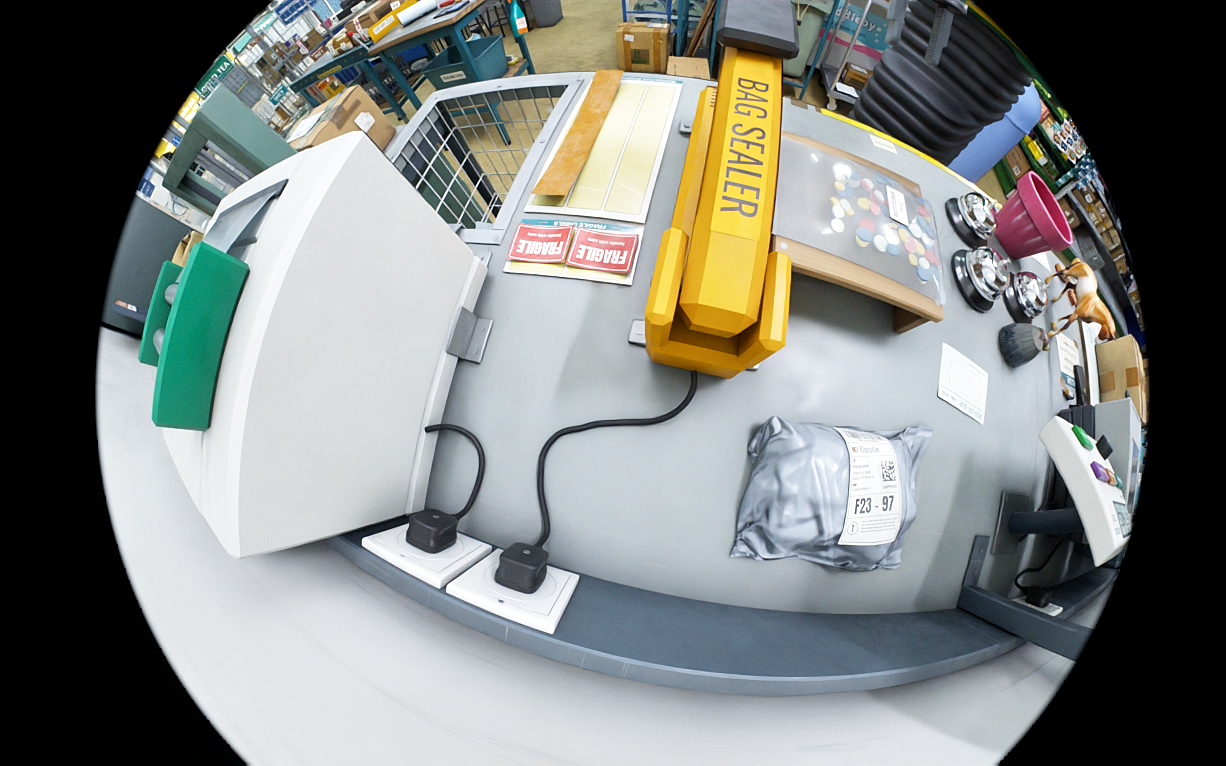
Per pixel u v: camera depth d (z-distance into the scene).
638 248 0.313
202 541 0.102
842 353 0.284
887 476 0.230
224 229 0.113
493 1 0.741
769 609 0.254
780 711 0.148
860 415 0.273
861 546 0.223
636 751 0.114
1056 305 0.254
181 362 0.072
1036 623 0.097
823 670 0.154
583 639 0.174
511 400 0.303
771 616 0.238
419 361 0.244
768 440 0.260
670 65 1.226
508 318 0.316
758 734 0.127
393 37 0.664
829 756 0.097
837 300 0.292
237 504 0.094
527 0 1.498
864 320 0.286
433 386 0.275
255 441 0.107
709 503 0.275
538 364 0.306
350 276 0.155
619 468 0.286
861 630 0.207
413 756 0.073
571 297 0.314
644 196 0.323
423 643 0.156
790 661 0.168
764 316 0.180
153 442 0.122
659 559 0.271
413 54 1.633
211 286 0.083
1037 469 0.230
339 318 0.155
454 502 0.293
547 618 0.178
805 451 0.231
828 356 0.285
